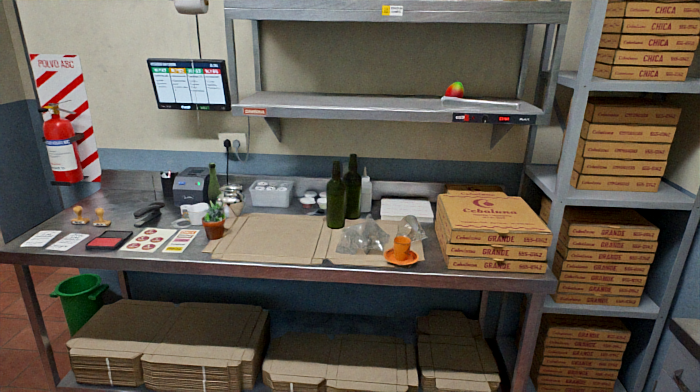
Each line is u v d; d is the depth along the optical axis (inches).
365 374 72.81
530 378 82.10
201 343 74.92
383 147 81.69
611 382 76.96
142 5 76.01
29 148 139.56
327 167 83.93
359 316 92.41
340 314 92.96
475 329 84.01
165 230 70.21
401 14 59.53
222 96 74.50
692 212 63.60
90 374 73.32
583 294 71.38
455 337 81.78
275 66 77.95
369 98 72.84
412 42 74.76
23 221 138.38
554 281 58.11
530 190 82.45
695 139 66.97
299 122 81.23
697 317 65.05
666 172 73.31
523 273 59.60
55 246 64.72
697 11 57.22
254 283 94.61
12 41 131.36
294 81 78.63
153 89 74.89
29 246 64.68
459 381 71.68
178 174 79.70
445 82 76.68
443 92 77.31
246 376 72.57
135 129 84.20
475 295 91.43
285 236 68.68
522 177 79.72
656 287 74.65
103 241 65.30
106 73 80.76
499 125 74.49
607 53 61.83
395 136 80.77
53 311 107.82
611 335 73.53
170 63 72.08
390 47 75.32
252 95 74.03
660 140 63.97
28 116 138.63
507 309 92.04
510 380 82.16
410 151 81.56
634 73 60.42
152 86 80.96
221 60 71.56
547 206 76.83
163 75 73.29
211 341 75.42
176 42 77.80
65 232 69.11
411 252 63.26
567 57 73.71
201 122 82.69
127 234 68.52
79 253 62.95
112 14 76.94
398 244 60.27
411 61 75.87
